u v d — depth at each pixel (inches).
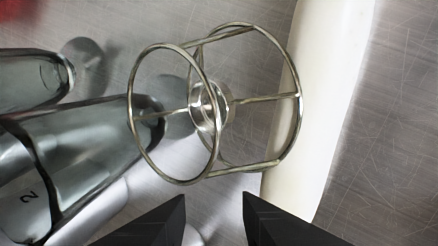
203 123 10.88
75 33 15.57
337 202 12.32
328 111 9.63
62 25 15.79
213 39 9.12
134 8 13.76
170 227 3.89
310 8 8.89
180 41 13.26
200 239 15.54
